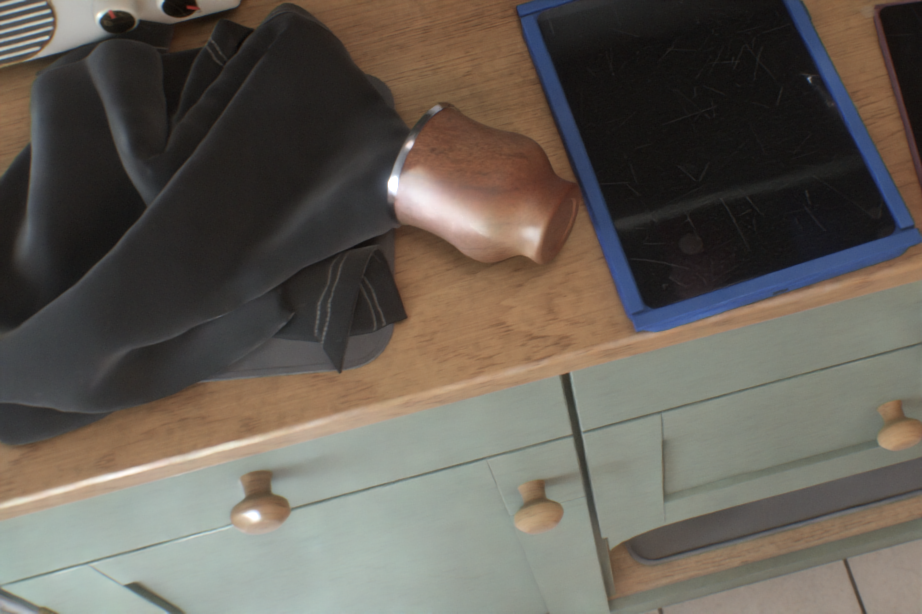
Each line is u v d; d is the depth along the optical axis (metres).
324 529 0.966
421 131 0.733
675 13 0.834
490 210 0.713
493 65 0.845
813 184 0.763
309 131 0.812
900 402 1.048
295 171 0.793
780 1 0.830
